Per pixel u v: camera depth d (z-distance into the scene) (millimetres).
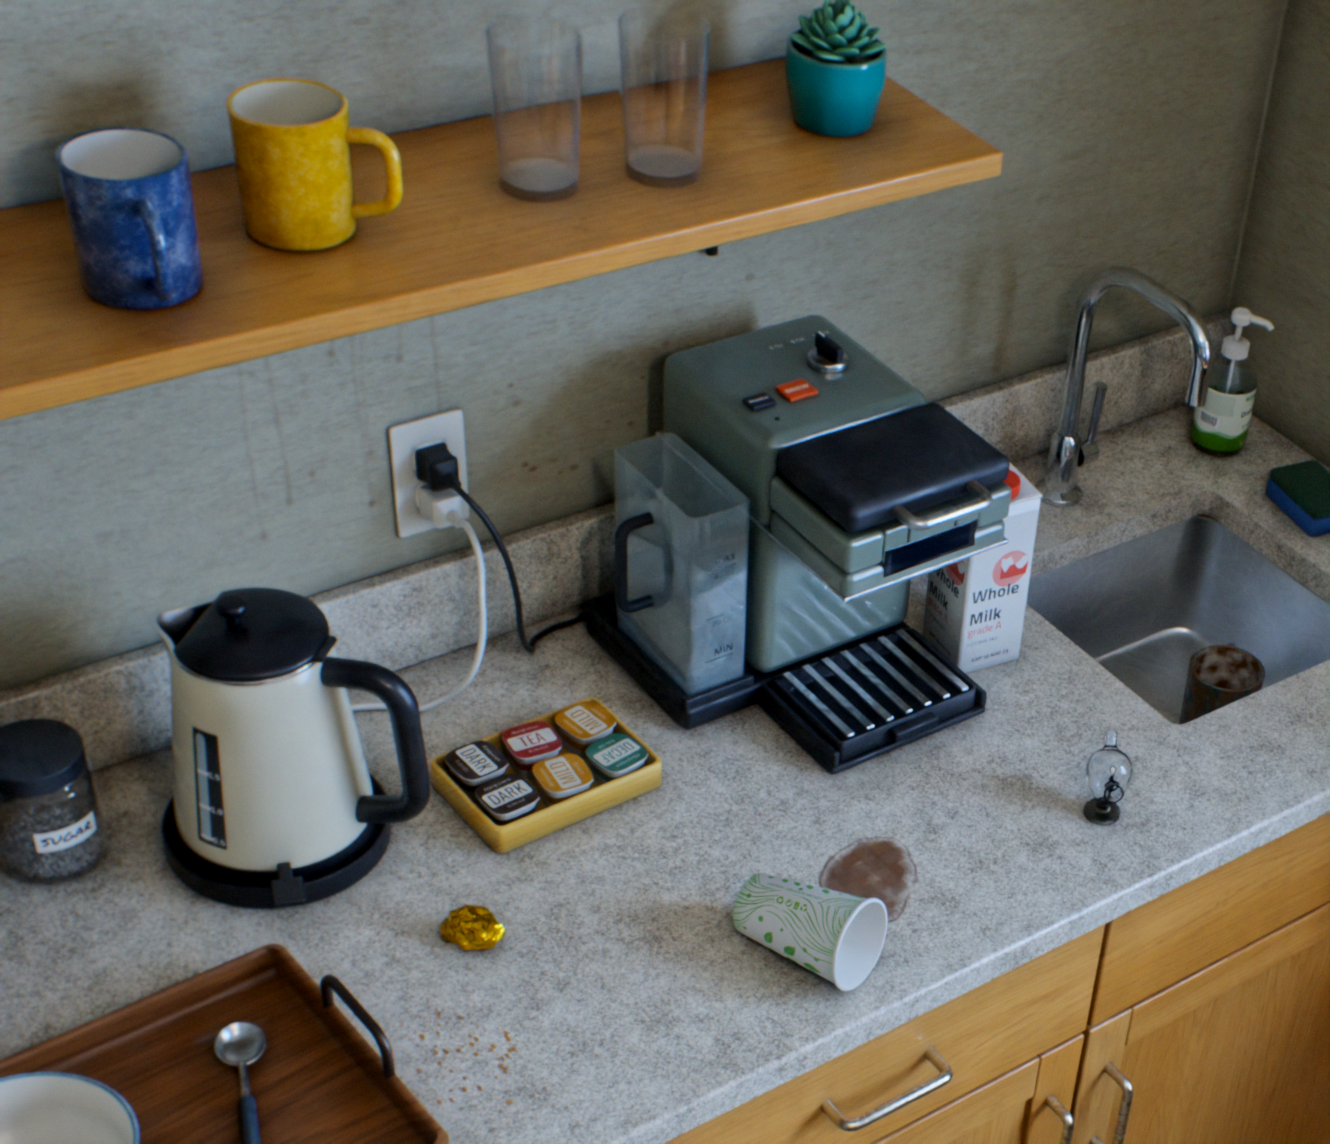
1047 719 2143
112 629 1878
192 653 1720
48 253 1576
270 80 1606
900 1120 1987
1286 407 2579
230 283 1576
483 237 1671
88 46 1590
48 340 1493
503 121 1818
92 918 1799
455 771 1932
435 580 2045
